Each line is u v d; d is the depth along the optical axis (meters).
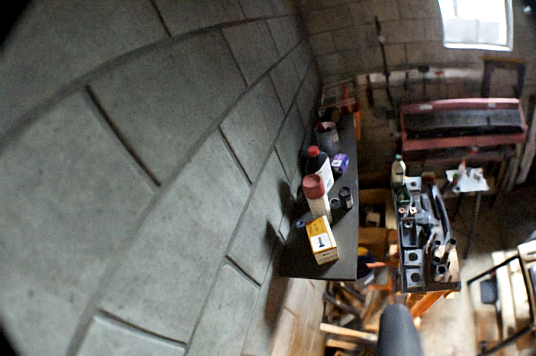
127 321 0.207
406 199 0.772
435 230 0.628
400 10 1.110
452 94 1.430
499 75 1.061
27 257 0.110
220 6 0.436
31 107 0.117
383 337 0.130
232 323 0.416
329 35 1.454
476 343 0.895
